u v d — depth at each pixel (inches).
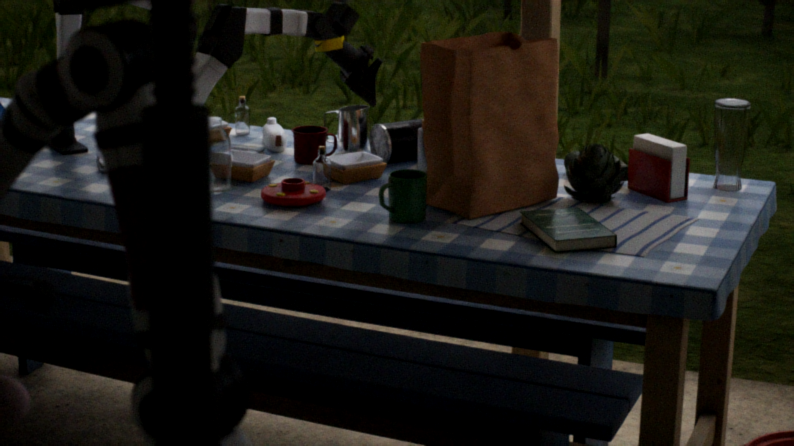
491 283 96.87
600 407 99.36
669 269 94.53
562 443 106.60
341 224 105.06
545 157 110.60
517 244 100.29
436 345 111.64
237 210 108.58
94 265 143.63
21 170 45.71
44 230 116.93
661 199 112.14
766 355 155.40
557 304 98.15
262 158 119.31
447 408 101.43
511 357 109.11
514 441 105.08
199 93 111.00
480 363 107.84
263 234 104.18
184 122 36.90
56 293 122.90
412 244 100.14
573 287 94.38
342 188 115.59
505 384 103.67
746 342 159.57
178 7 36.62
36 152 44.95
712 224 105.45
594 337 116.57
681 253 98.14
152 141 37.07
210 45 111.73
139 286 42.67
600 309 96.84
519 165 108.64
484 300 100.53
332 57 120.76
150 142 37.13
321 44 119.57
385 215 107.62
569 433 97.54
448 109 107.44
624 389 102.63
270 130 129.21
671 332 93.98
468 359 108.67
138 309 42.79
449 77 106.85
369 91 121.77
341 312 132.12
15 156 44.93
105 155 42.63
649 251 98.52
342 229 103.75
